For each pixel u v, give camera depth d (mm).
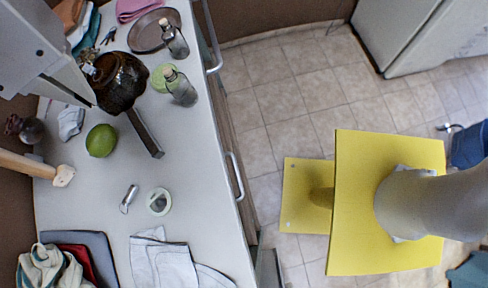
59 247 292
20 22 69
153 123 367
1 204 272
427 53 872
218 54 484
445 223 194
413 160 399
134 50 389
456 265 874
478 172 153
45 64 108
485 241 859
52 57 108
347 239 381
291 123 1247
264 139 1243
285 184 1157
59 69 134
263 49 1394
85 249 290
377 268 355
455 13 521
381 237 371
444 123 1122
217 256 302
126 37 437
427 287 883
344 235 384
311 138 1213
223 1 1012
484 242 859
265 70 1351
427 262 336
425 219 238
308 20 1306
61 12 345
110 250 319
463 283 692
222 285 270
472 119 1091
